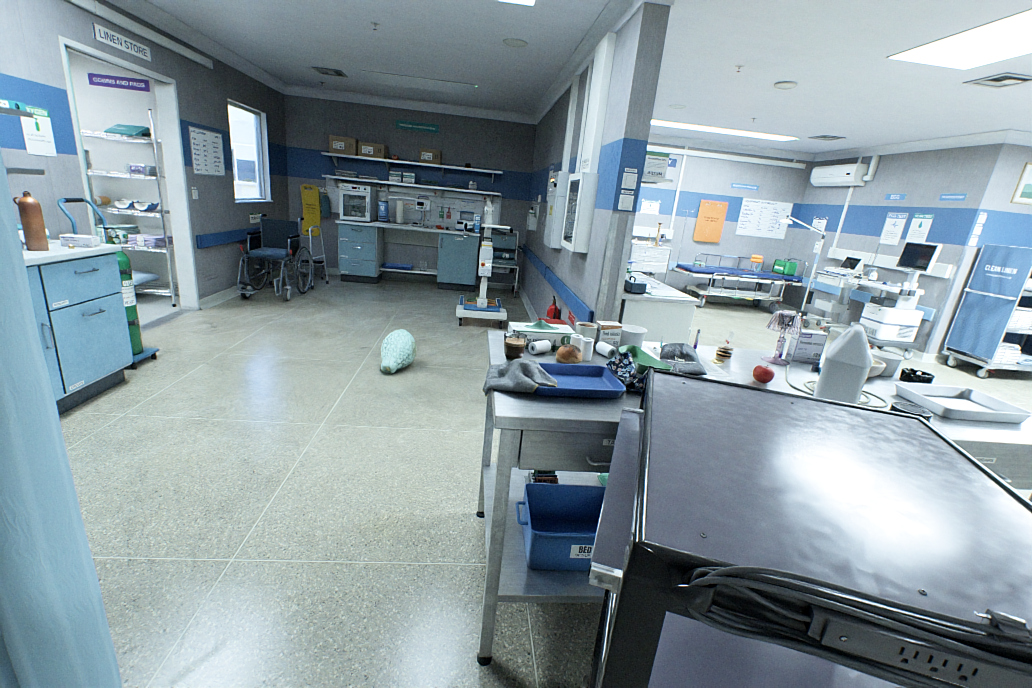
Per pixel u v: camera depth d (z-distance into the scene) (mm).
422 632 1579
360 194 6610
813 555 541
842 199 7217
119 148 4828
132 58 3726
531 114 6793
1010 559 569
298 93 6616
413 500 2242
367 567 1823
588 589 1476
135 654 1414
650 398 940
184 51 4302
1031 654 434
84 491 2078
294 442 2628
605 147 3132
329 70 5379
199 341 4001
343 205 6654
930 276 5757
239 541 1886
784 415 935
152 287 5262
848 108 4745
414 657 1492
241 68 5383
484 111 6847
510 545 1629
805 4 2638
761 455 763
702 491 646
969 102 4135
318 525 2017
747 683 796
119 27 3572
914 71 3512
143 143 4832
